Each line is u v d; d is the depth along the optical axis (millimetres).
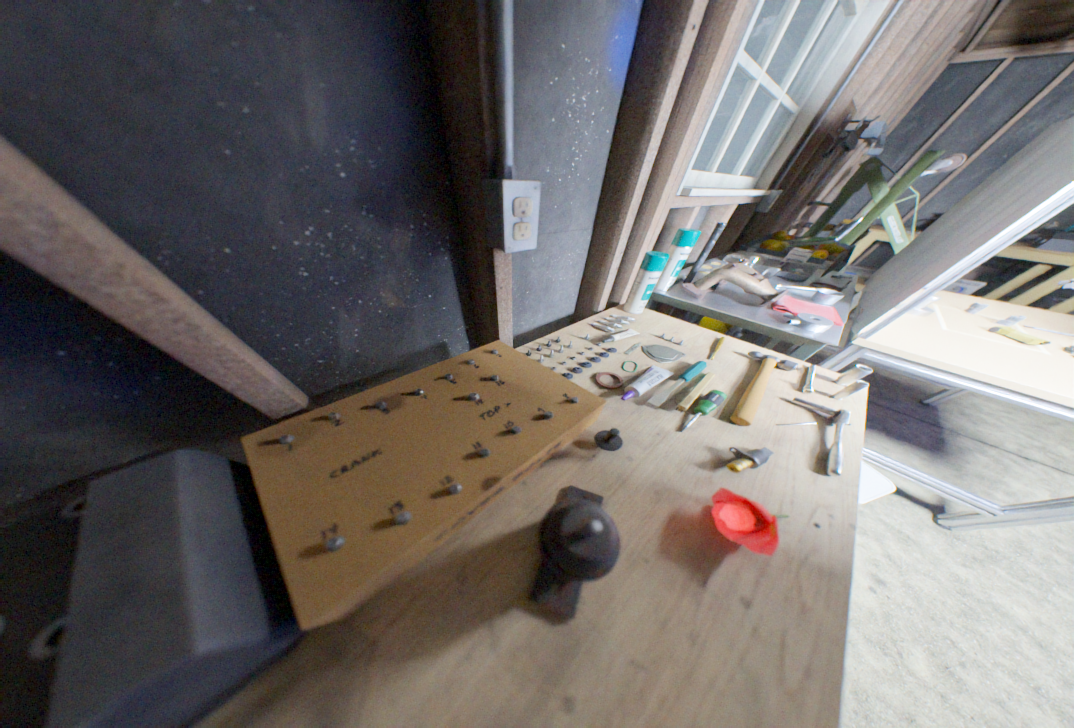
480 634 249
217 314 330
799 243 1408
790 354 739
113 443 344
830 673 242
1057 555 970
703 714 219
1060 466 1304
